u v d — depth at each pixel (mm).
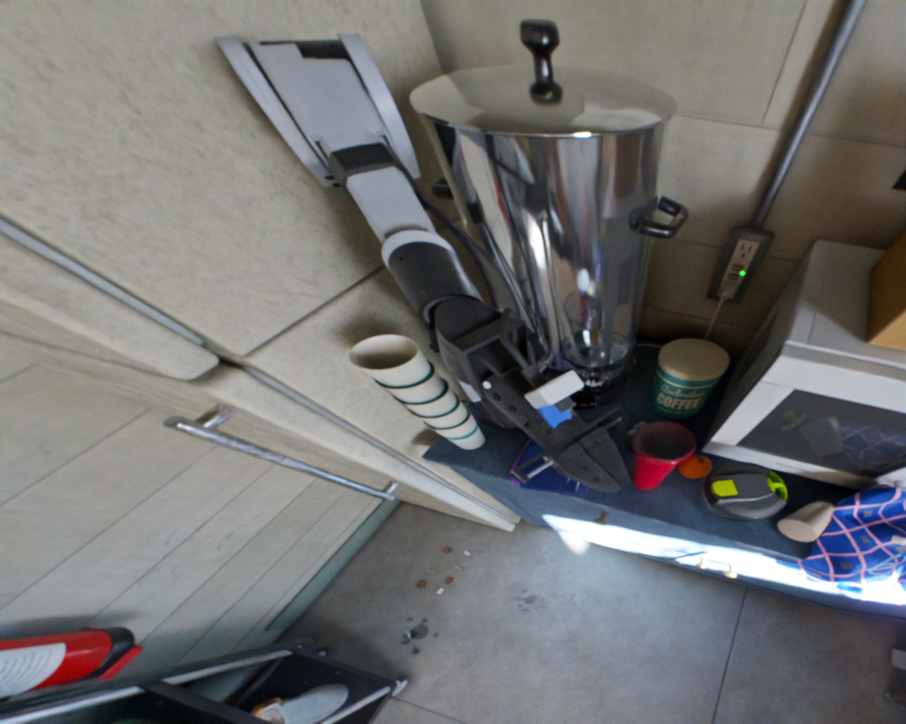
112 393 587
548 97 225
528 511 968
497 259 321
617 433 574
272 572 1026
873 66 301
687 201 445
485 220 285
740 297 530
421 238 205
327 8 266
